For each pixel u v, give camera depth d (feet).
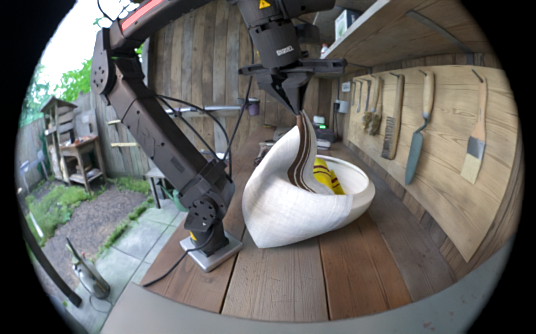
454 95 0.705
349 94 3.257
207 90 4.892
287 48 0.606
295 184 1.133
